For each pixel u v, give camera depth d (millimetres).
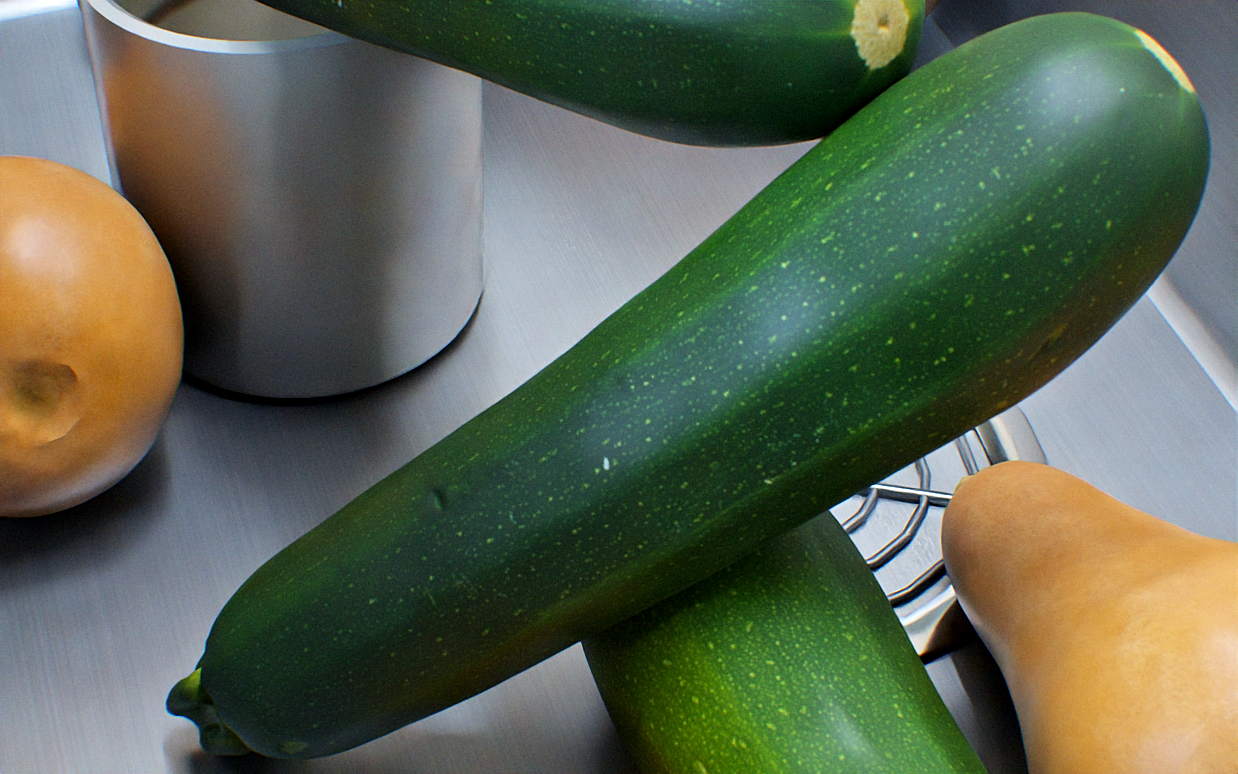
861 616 377
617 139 552
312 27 504
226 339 469
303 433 475
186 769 409
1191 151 335
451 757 413
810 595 377
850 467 351
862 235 336
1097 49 333
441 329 485
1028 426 476
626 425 350
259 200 443
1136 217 332
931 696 374
